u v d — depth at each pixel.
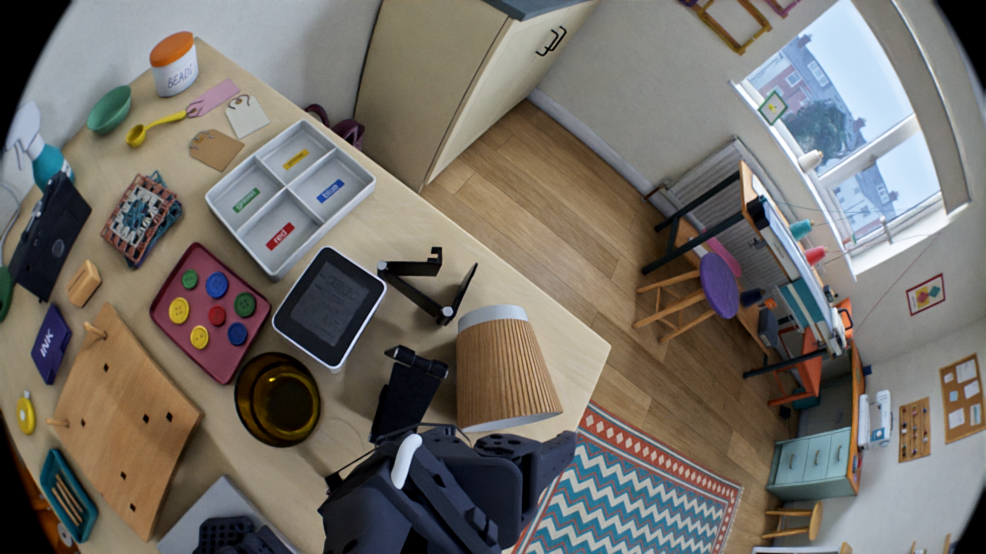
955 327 0.952
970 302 0.760
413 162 1.311
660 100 1.608
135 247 0.245
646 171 1.997
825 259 1.624
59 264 0.170
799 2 0.738
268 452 0.277
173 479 0.206
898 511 0.838
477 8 0.727
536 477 0.151
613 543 1.257
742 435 1.854
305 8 0.581
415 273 0.395
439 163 1.299
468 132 1.329
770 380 2.203
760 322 1.924
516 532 0.125
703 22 1.144
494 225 1.557
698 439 1.665
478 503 0.125
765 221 1.166
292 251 0.353
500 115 1.639
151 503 0.171
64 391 0.140
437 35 0.837
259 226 0.343
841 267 1.569
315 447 0.301
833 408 2.022
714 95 1.413
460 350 0.353
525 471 0.152
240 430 0.270
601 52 1.555
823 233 1.528
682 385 1.730
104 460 0.152
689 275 1.494
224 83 0.365
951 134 0.498
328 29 0.729
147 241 0.256
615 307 1.692
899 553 0.599
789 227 1.463
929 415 0.976
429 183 1.493
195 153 0.322
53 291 0.162
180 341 0.261
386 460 0.095
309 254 0.364
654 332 1.756
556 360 0.450
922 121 0.640
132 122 0.272
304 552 0.250
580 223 1.780
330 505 0.081
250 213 0.341
